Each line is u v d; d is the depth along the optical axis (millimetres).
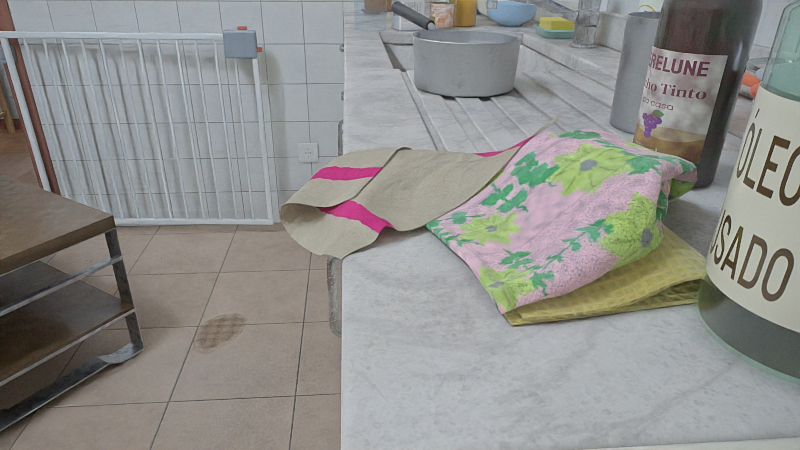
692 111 457
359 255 375
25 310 1541
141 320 1776
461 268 361
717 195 476
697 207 453
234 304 1862
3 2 1957
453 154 497
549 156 403
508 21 1538
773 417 247
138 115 2174
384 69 976
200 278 2007
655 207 319
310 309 1841
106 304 1571
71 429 1370
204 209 2371
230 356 1623
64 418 1402
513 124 690
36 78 2039
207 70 2119
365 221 400
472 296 332
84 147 2213
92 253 2164
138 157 2248
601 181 354
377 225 391
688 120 461
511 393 259
